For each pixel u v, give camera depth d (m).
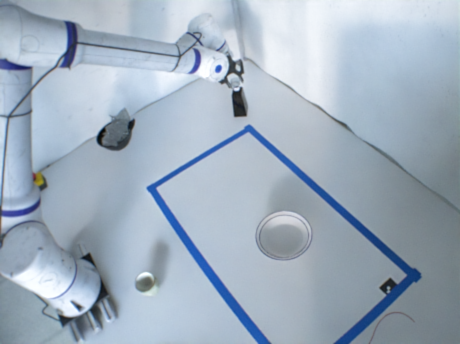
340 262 1.048
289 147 1.353
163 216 1.165
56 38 0.584
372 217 1.146
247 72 1.688
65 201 1.213
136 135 1.431
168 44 0.880
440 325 0.910
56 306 0.853
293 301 0.975
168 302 0.971
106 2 1.116
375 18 0.958
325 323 0.932
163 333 0.910
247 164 1.304
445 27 0.800
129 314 0.942
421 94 1.007
